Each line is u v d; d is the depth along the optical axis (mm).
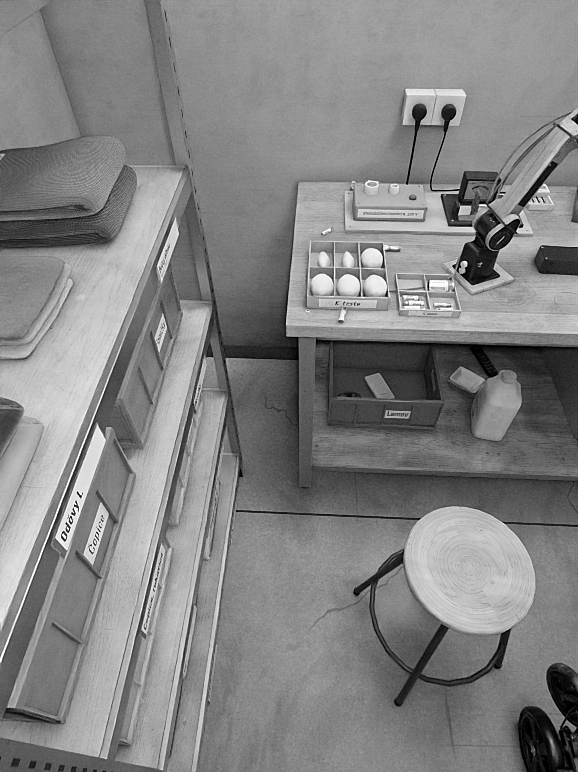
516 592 1107
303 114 1492
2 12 403
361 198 1450
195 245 1162
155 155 1613
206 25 1330
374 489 1886
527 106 1440
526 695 1447
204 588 1540
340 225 1471
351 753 1364
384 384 1949
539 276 1306
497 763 1345
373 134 1525
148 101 1486
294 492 1882
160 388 1076
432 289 1239
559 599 1619
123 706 731
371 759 1355
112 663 749
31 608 478
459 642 1541
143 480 951
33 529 509
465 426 1852
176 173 990
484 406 1702
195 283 2012
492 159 1563
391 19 1297
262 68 1402
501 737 1382
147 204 915
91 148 839
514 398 1653
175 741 1288
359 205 1427
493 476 1758
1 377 644
